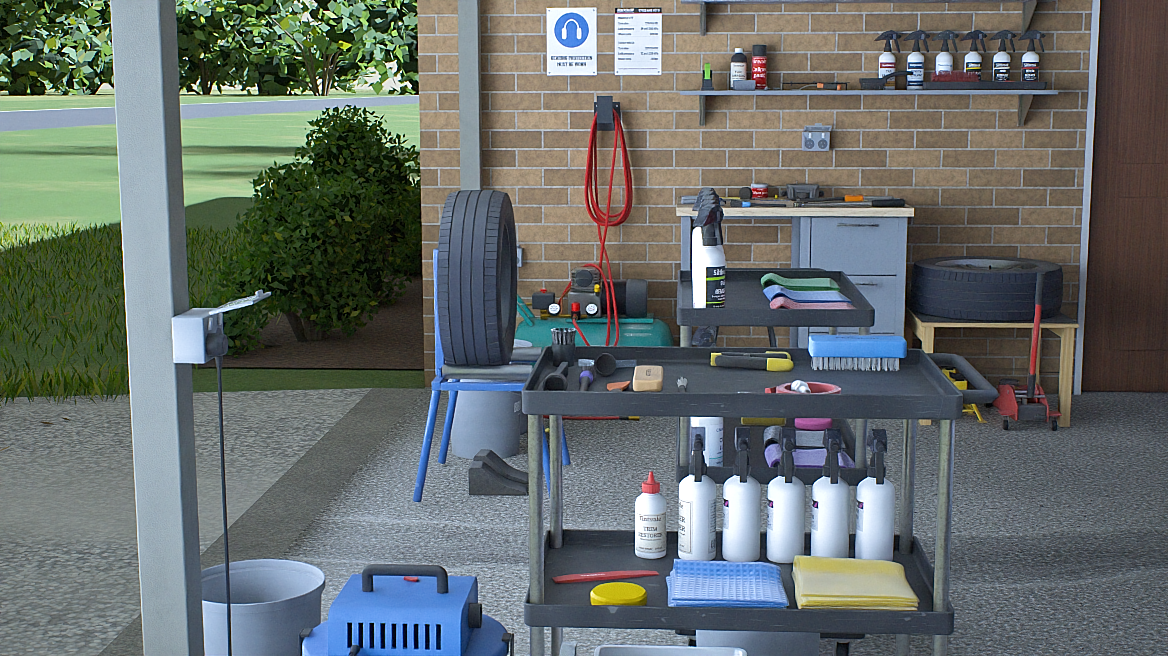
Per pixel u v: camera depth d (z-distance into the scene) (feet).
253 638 10.193
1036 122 22.118
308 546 15.332
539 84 22.527
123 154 8.790
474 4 21.937
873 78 21.480
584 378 8.832
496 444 18.852
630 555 9.672
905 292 22.645
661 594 8.928
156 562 9.178
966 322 20.411
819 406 8.180
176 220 8.959
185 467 9.156
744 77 21.994
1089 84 21.944
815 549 9.502
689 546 9.514
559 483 9.766
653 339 21.846
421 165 22.842
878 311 20.852
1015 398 21.778
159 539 9.153
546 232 22.873
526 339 21.967
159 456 9.069
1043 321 20.403
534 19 22.380
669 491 17.370
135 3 8.645
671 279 22.857
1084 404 22.005
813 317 11.281
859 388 8.816
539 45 22.436
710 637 10.687
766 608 8.394
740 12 22.160
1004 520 16.160
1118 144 22.247
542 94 22.548
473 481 17.196
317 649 9.034
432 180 22.867
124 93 8.732
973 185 22.325
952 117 22.190
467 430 18.831
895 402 8.148
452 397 18.355
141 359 8.980
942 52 21.849
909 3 21.974
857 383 8.964
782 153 22.443
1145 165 22.268
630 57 22.365
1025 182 22.266
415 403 22.238
